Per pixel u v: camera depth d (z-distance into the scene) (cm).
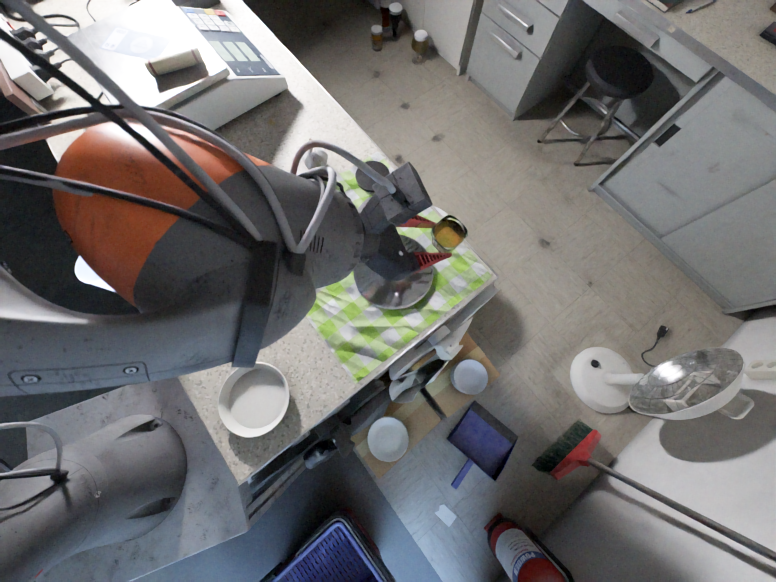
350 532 102.6
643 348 147.9
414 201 27.8
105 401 69.4
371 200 30.4
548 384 143.3
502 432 136.9
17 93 65.3
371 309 59.3
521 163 177.9
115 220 16.4
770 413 101.7
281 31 208.2
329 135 71.0
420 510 128.9
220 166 18.8
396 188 26.7
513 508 129.1
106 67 61.2
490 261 160.7
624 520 105.9
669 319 151.9
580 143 181.9
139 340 15.3
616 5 113.9
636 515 104.4
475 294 60.3
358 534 104.6
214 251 17.4
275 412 53.9
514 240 164.1
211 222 16.9
